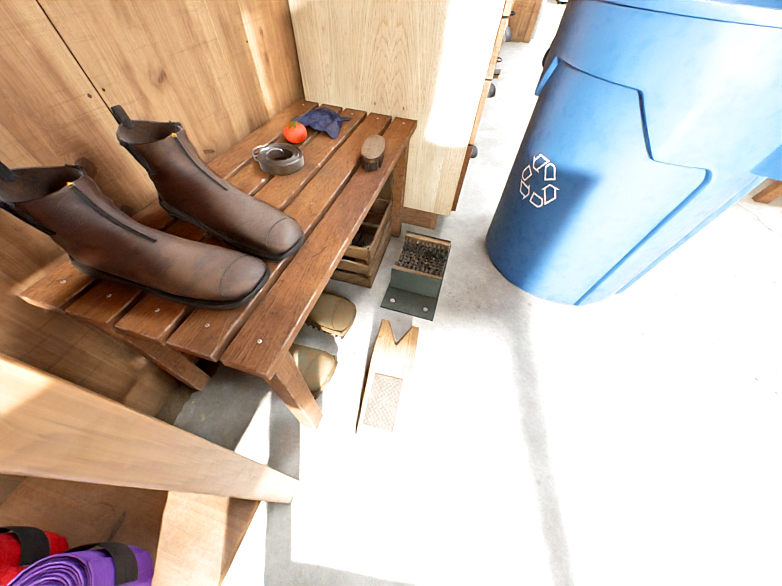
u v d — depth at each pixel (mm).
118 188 539
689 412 831
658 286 1127
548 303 1050
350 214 602
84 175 371
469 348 921
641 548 642
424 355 898
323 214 620
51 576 346
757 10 437
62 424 172
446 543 629
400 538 630
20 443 156
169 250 410
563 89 702
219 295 414
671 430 798
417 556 614
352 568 598
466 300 1041
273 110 881
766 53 467
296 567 595
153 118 567
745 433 804
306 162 723
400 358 821
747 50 472
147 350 610
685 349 958
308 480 685
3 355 141
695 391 871
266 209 511
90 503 478
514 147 1812
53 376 163
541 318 1007
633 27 536
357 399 805
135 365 660
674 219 704
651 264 937
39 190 392
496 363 893
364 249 904
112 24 477
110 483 213
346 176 693
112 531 458
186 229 549
